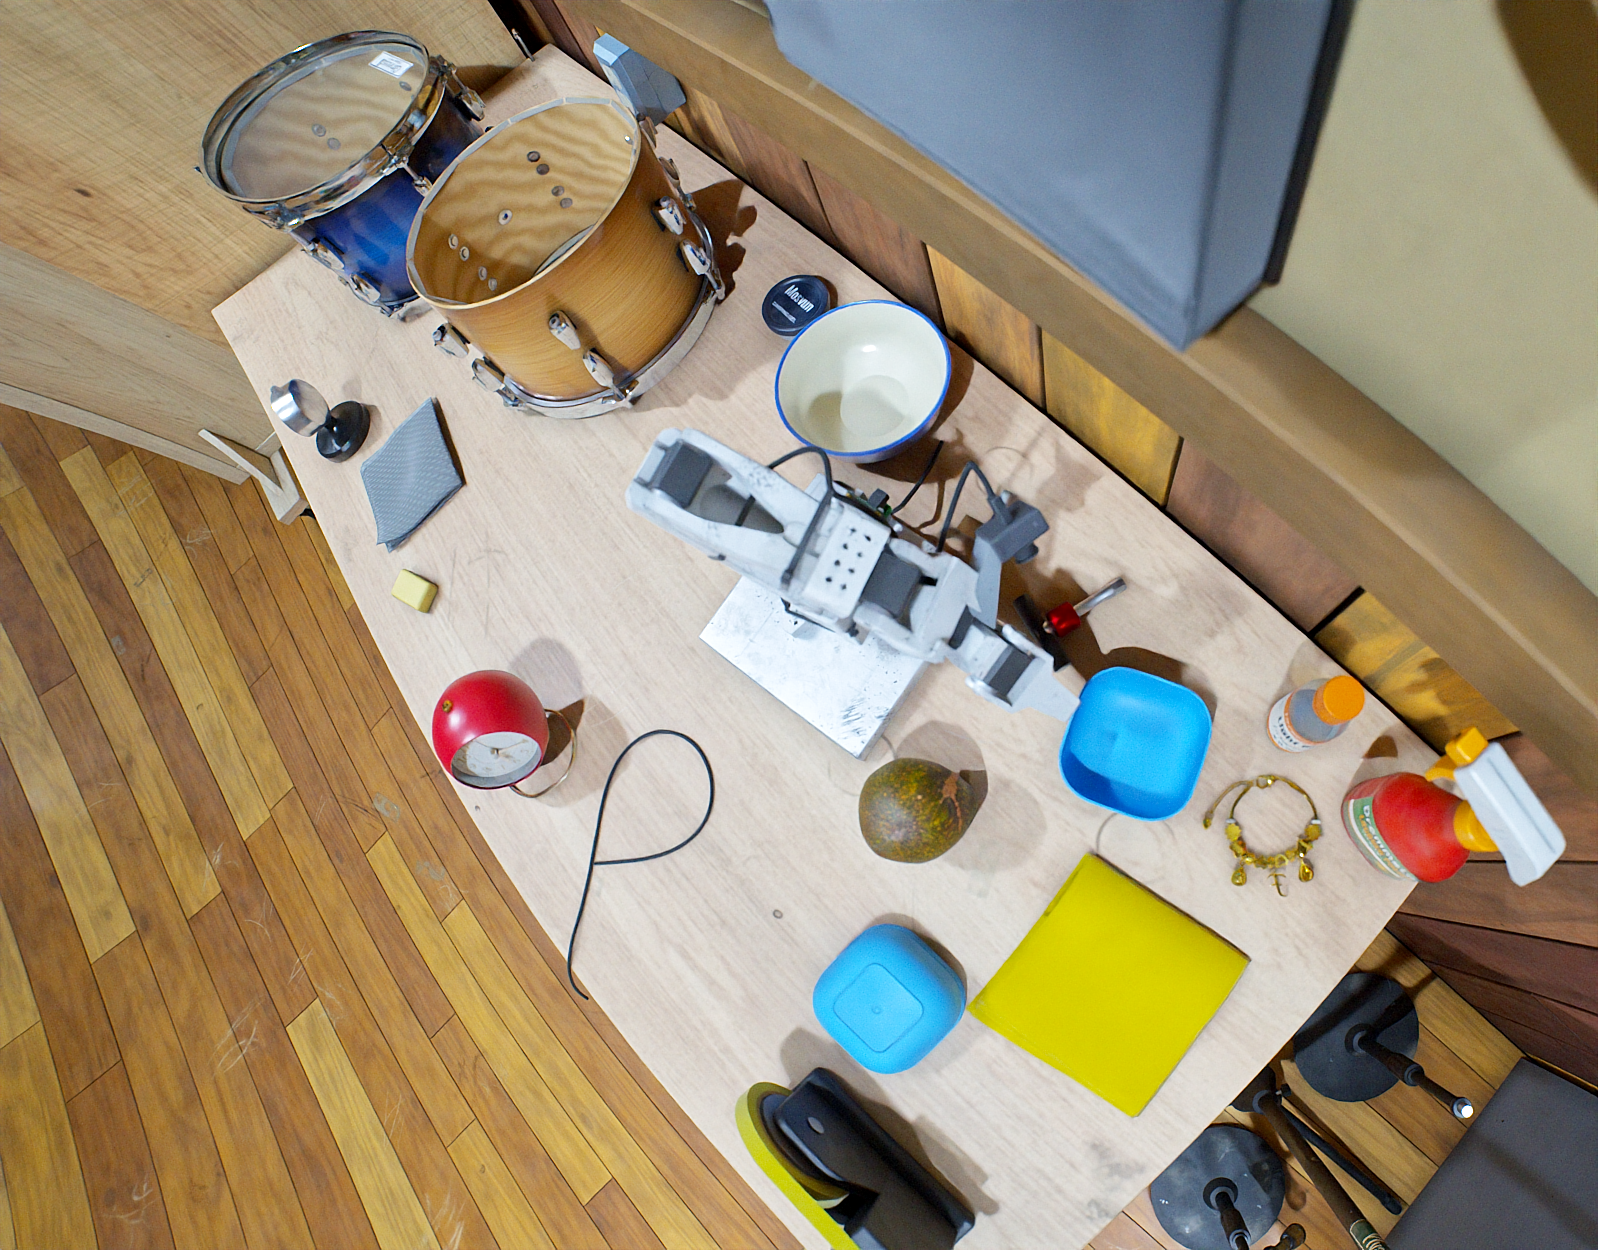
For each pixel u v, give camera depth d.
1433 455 0.370
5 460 1.850
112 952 1.378
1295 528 0.436
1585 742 0.346
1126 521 0.668
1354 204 0.297
